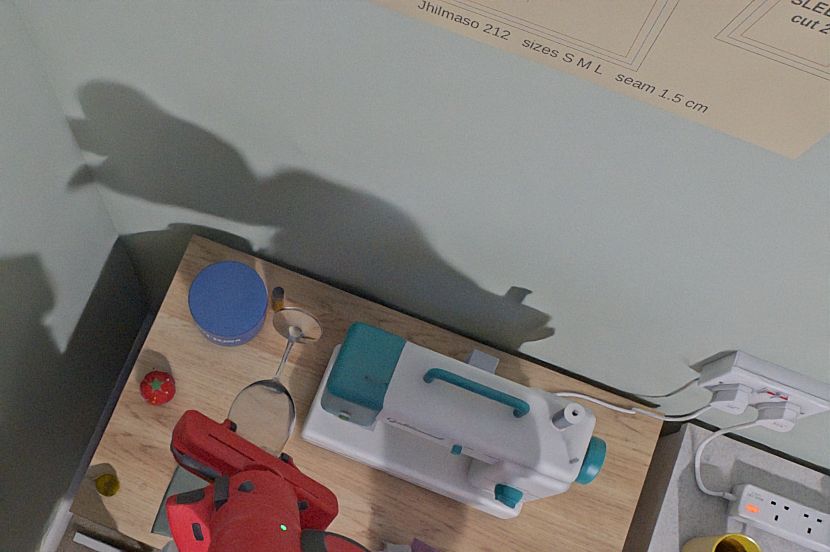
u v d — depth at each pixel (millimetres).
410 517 1278
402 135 878
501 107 770
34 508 1739
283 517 687
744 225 796
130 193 1349
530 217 935
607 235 908
